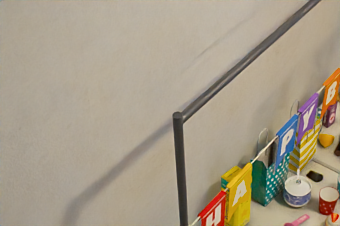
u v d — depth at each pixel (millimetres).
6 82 1251
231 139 2202
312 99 1928
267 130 2242
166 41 1643
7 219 1420
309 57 2477
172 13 1613
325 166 2482
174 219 2103
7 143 1323
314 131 2384
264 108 2323
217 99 1999
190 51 1756
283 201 2354
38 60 1299
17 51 1241
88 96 1479
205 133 2027
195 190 2139
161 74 1687
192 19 1699
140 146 1749
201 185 2161
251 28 1989
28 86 1306
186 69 1778
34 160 1416
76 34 1359
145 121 1718
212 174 2195
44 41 1290
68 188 1561
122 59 1526
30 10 1224
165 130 1821
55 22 1293
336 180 2415
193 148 2004
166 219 2056
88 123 1521
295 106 2568
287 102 2480
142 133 1730
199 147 2034
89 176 1613
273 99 2356
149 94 1680
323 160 2496
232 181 1700
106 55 1471
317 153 2526
